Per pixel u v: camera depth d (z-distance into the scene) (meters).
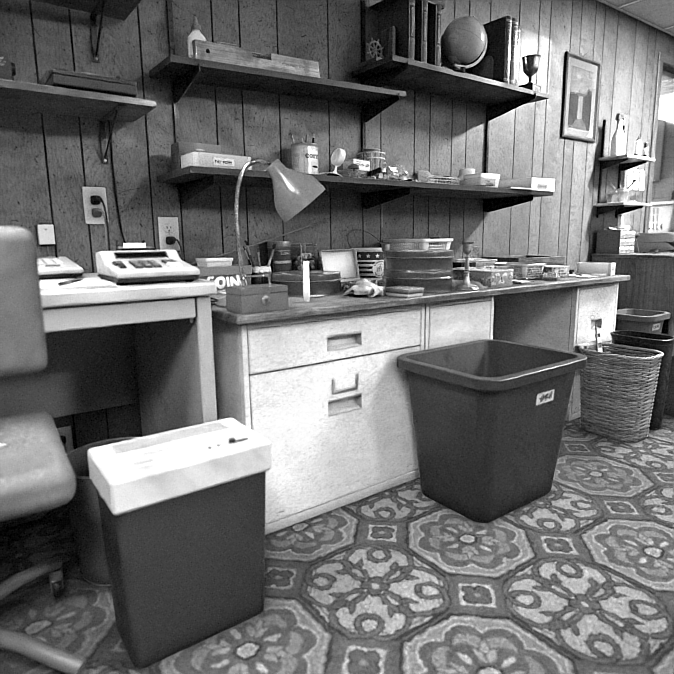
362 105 2.245
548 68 2.962
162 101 1.778
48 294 1.081
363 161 2.035
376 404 1.722
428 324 1.815
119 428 1.840
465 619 1.187
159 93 1.769
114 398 1.756
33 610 1.234
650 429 2.319
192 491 1.051
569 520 1.595
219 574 1.127
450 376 1.508
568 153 3.183
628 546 1.458
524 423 1.572
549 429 1.666
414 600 1.252
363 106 2.247
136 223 1.782
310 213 2.178
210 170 1.577
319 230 2.214
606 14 3.221
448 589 1.289
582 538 1.499
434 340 1.843
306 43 2.063
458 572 1.354
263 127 2.005
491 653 1.090
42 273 1.403
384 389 1.734
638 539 1.491
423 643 1.119
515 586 1.297
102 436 1.810
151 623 1.053
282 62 1.792
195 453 1.075
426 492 1.739
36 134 1.581
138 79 1.725
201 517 1.079
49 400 1.642
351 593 1.279
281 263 2.021
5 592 1.097
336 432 1.639
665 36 3.671
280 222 2.102
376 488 1.774
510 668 1.051
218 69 1.662
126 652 1.104
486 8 2.614
